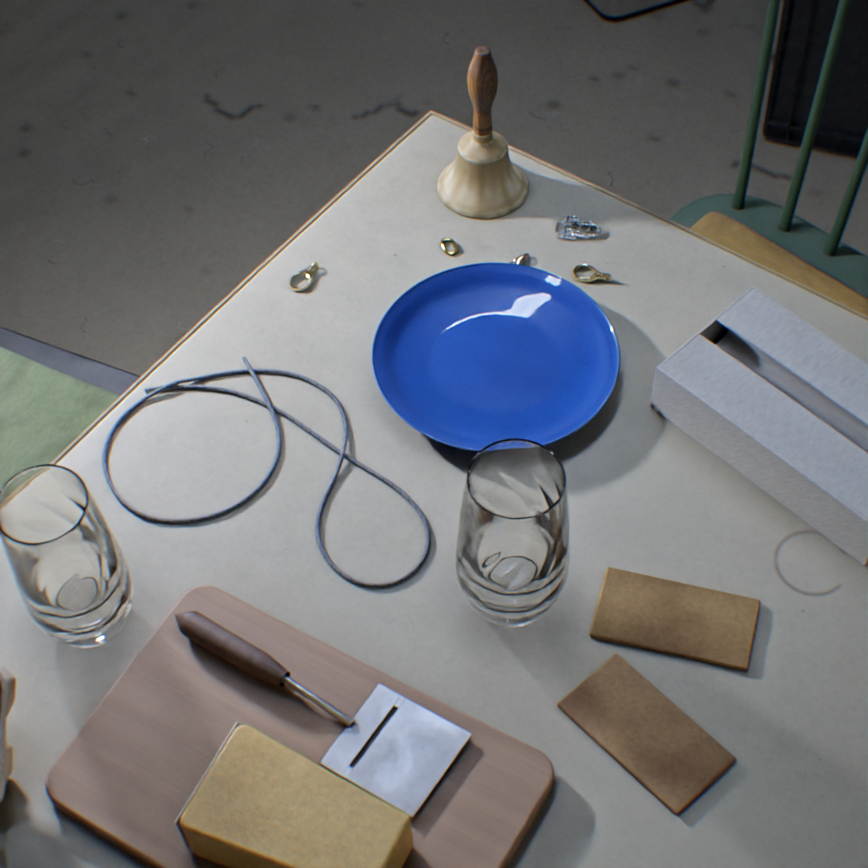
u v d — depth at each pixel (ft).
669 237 4.127
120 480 3.647
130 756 3.125
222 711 3.192
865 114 7.659
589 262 4.071
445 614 3.394
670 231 4.142
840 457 3.441
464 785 3.073
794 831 3.033
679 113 8.139
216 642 3.230
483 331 3.896
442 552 3.499
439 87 8.310
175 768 3.107
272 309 3.989
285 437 3.719
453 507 3.577
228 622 3.332
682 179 7.801
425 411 3.716
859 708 3.209
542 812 3.084
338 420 3.749
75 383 4.993
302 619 3.393
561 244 4.116
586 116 8.130
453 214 4.199
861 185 7.763
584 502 3.578
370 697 3.201
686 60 8.439
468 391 3.772
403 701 3.190
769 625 3.351
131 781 3.088
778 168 7.850
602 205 4.211
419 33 8.633
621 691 3.241
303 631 3.373
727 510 3.552
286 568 3.480
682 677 3.276
